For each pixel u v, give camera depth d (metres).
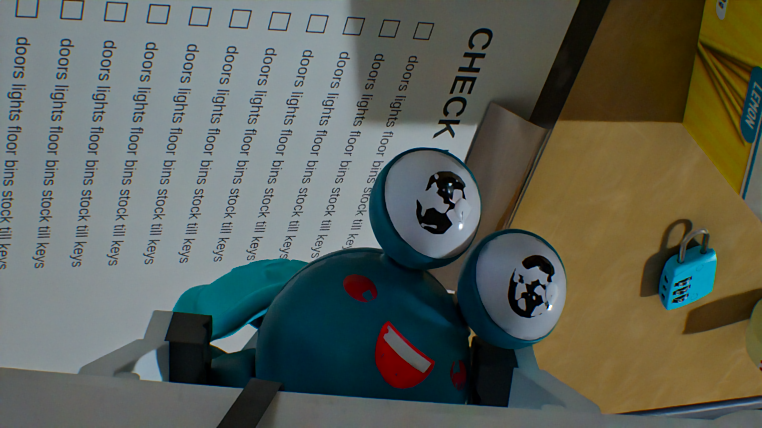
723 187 0.576
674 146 0.537
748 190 0.483
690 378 0.703
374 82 0.431
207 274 0.466
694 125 0.515
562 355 0.624
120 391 0.209
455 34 0.430
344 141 0.445
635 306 0.619
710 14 0.474
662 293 0.614
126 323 0.467
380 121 0.445
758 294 0.666
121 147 0.404
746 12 0.447
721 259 0.622
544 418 0.215
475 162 0.478
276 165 0.440
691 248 0.600
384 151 0.457
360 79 0.427
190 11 0.377
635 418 0.219
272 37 0.398
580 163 0.518
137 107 0.395
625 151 0.525
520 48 0.448
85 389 0.208
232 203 0.444
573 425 0.213
